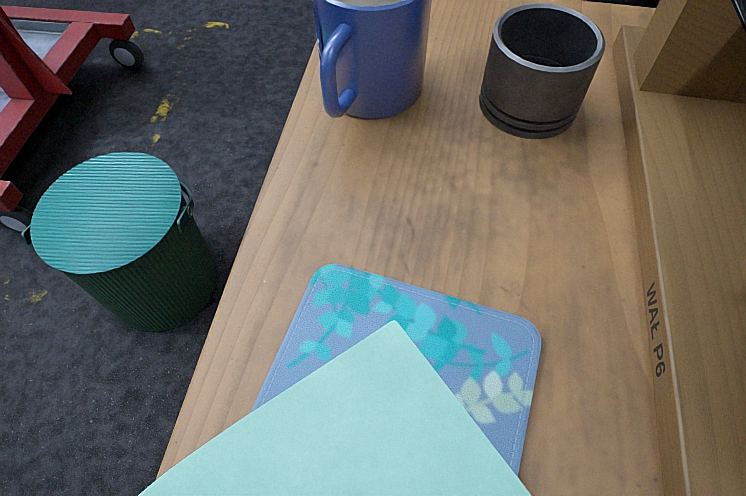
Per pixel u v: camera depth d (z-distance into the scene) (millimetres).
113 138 1615
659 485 242
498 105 355
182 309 1219
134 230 1011
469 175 347
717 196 307
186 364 1209
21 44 1300
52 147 1601
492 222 326
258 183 1501
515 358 272
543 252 313
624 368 273
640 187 321
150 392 1174
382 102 361
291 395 263
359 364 271
